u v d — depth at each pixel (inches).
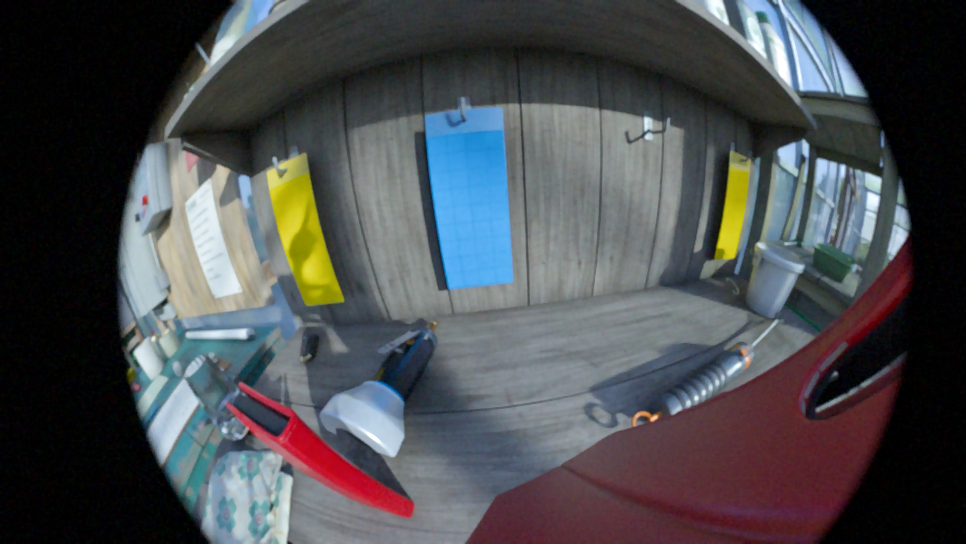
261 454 4.38
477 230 12.09
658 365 10.05
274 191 8.45
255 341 11.61
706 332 11.52
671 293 16.08
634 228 14.55
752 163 12.86
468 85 9.31
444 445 7.30
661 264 16.35
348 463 3.16
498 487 5.87
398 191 11.39
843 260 6.94
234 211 9.00
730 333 10.95
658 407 7.21
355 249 12.38
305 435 2.35
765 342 9.33
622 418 7.86
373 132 9.52
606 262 15.47
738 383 7.65
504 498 2.86
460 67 8.70
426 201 11.96
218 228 8.82
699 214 14.80
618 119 11.00
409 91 8.86
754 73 4.47
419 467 6.35
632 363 10.48
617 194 13.29
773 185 12.54
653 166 12.60
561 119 10.82
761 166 12.92
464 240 12.23
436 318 15.10
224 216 8.72
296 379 9.22
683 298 15.27
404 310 14.89
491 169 10.74
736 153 11.36
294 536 2.22
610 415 8.09
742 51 3.50
